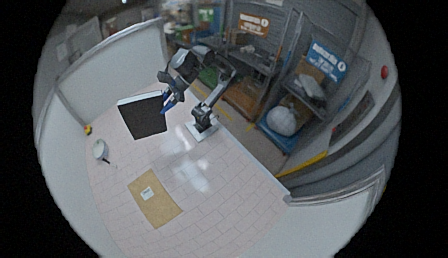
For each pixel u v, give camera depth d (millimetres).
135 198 400
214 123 754
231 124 1844
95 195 302
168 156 593
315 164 635
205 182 523
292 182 854
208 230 355
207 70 2492
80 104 485
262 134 1750
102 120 680
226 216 410
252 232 341
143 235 263
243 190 500
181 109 811
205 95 2221
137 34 601
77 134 433
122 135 632
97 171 420
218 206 444
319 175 555
